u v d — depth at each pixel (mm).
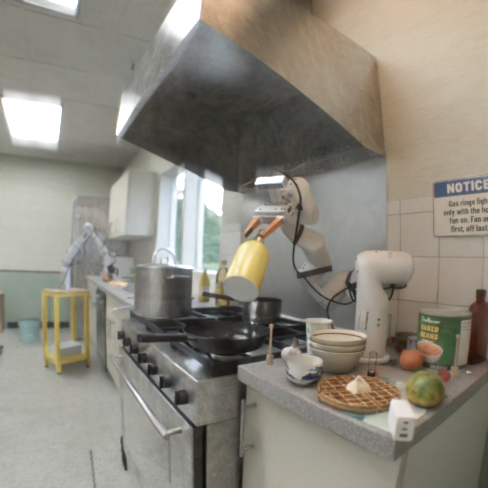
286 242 1621
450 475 594
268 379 718
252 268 681
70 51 1986
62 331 4472
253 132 1840
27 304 4405
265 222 891
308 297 1472
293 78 884
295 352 825
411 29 1003
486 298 808
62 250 4723
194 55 1204
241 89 1493
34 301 4467
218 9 742
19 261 4346
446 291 923
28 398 2170
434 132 965
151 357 1089
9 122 3070
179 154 1742
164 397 948
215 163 1867
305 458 626
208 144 1841
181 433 817
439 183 942
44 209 4555
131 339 1339
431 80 957
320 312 1403
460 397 579
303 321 1443
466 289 865
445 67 906
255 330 1071
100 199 4251
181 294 1406
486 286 810
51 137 3660
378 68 1149
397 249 1089
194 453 778
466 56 839
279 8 862
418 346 794
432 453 513
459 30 849
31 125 3227
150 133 1646
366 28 1184
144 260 3754
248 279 658
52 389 2420
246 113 1768
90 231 3091
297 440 653
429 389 514
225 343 860
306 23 926
